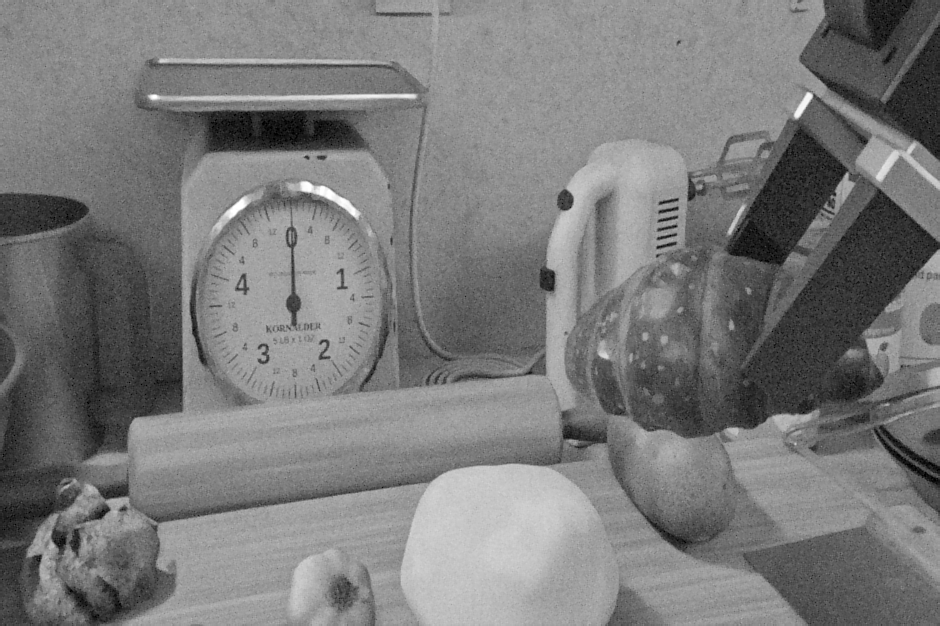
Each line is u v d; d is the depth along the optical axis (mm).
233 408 768
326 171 828
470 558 570
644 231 896
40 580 629
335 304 850
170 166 962
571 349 482
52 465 737
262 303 836
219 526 720
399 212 1029
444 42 1009
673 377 424
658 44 1070
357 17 981
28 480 726
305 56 975
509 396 805
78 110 933
